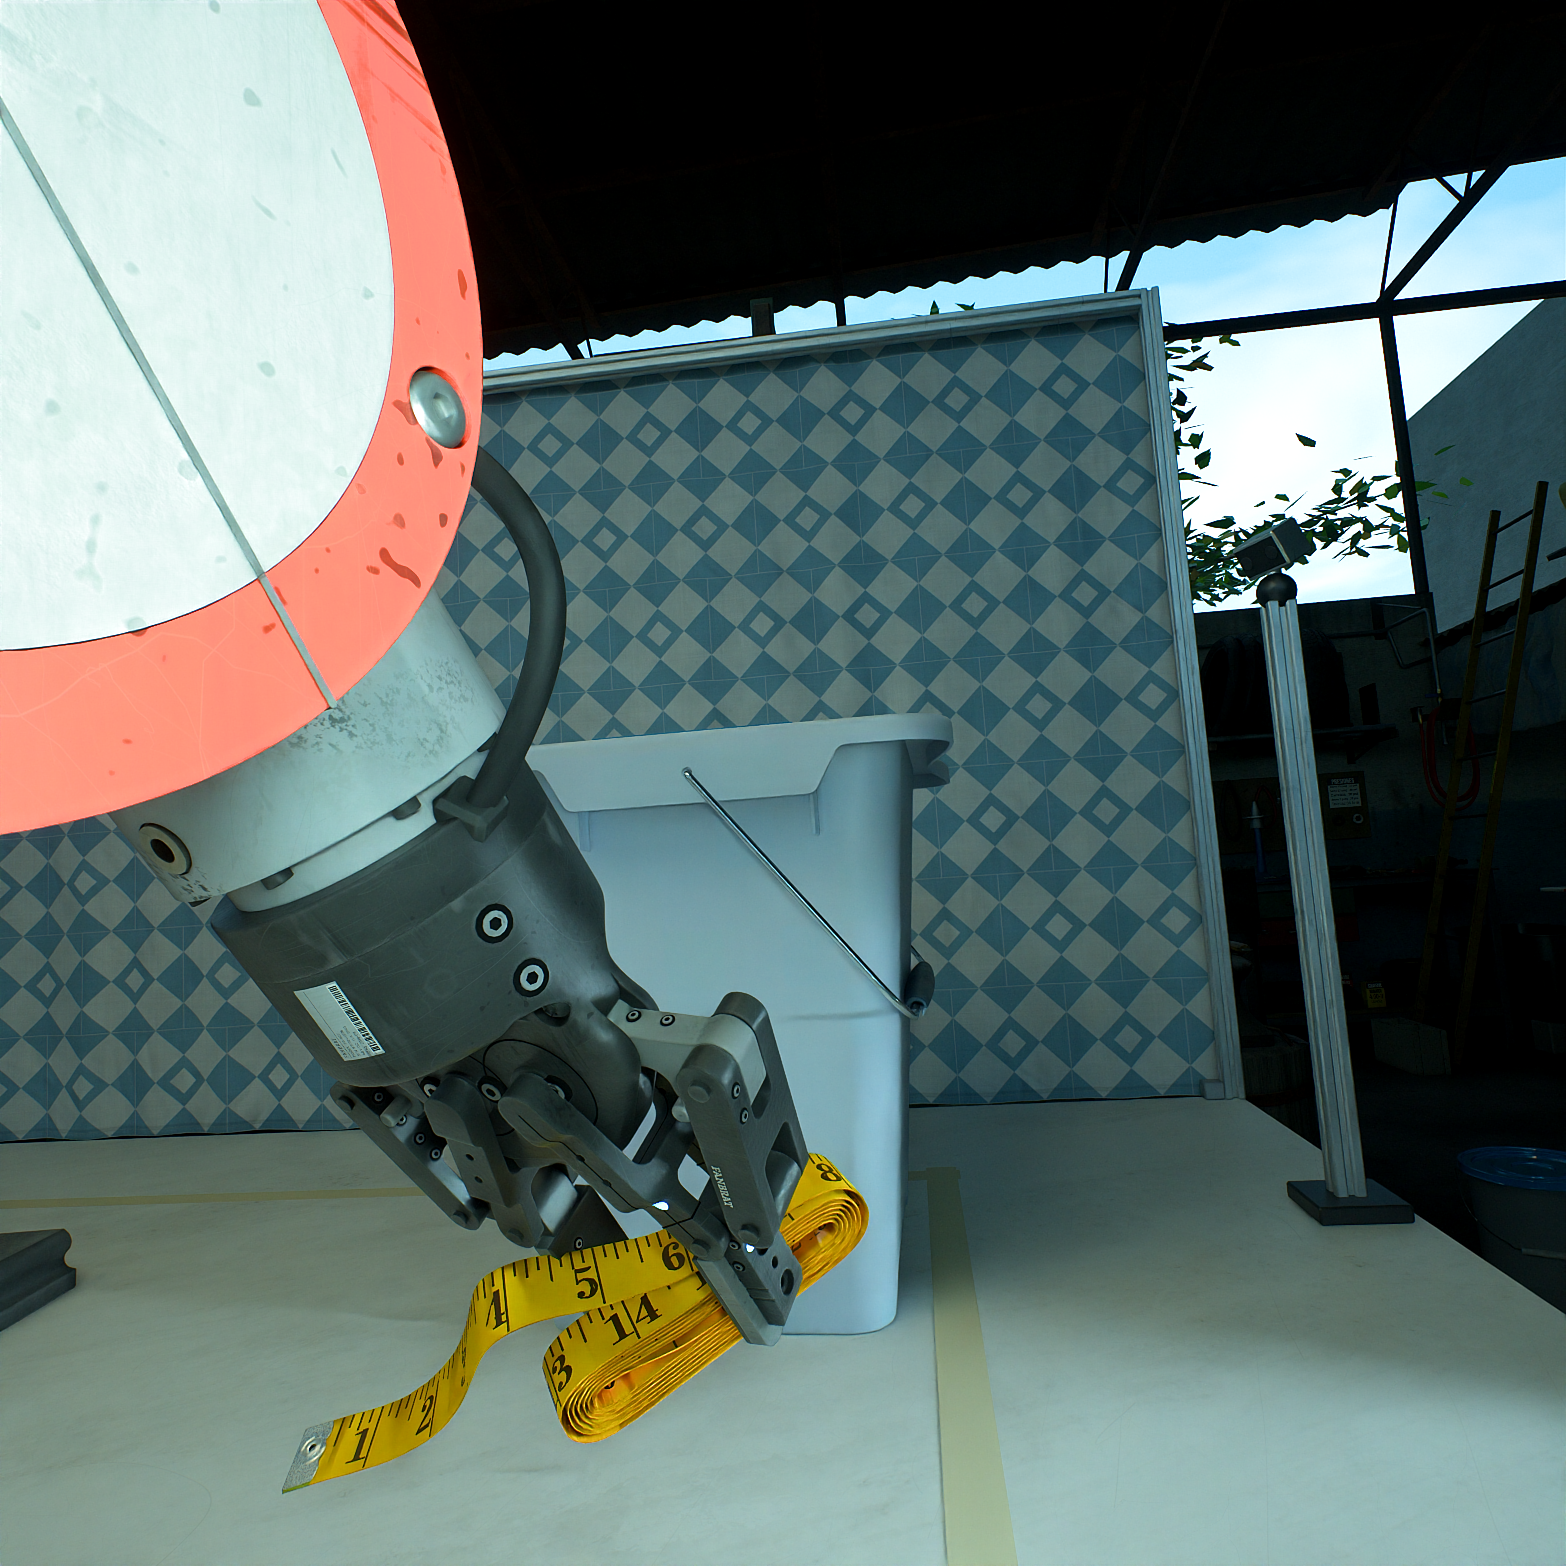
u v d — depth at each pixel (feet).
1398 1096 12.990
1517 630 14.474
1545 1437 1.365
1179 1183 2.522
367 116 0.232
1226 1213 2.291
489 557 3.926
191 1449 1.561
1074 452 3.704
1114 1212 2.345
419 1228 2.556
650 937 1.883
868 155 16.679
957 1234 2.266
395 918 0.648
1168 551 3.537
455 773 0.694
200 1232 2.639
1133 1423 1.464
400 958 0.655
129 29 0.183
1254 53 15.363
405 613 0.226
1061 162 17.395
